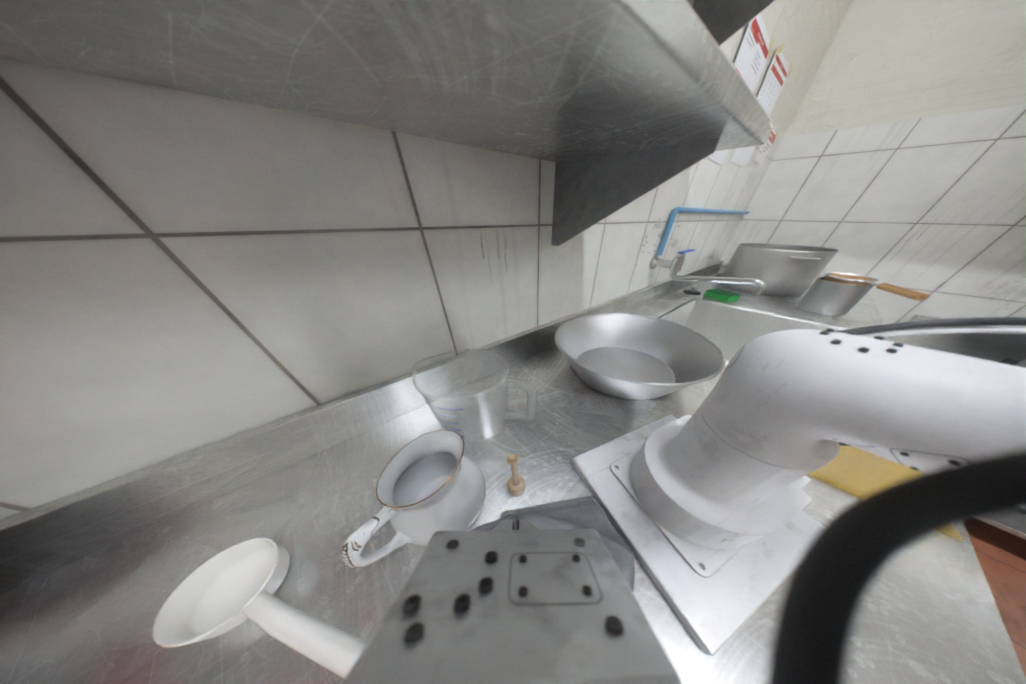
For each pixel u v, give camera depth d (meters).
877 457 0.338
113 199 0.166
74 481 0.219
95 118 0.150
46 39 0.113
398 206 0.274
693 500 0.218
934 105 0.812
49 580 0.220
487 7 0.092
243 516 0.268
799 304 0.894
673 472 0.238
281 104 0.179
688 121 0.202
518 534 0.137
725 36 0.384
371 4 0.091
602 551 0.124
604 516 0.268
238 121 0.183
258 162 0.198
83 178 0.157
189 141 0.174
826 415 0.129
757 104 0.205
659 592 0.218
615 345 0.613
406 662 0.071
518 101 0.169
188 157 0.177
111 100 0.151
